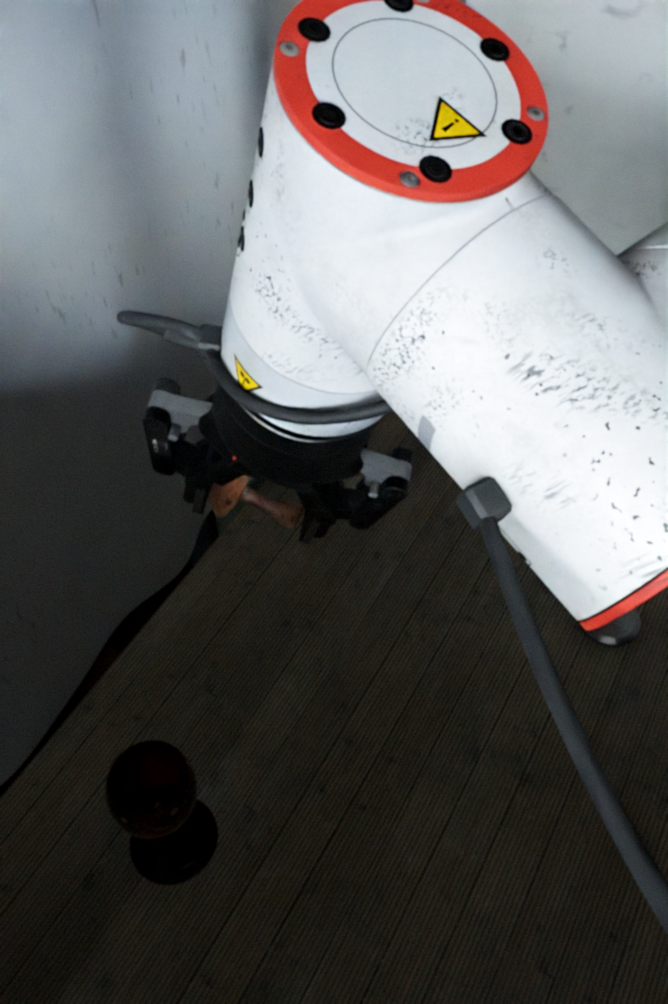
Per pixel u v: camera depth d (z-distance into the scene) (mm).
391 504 443
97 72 529
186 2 581
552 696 194
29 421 607
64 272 573
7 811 722
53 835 709
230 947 654
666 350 226
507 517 245
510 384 228
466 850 698
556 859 693
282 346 297
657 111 823
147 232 637
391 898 675
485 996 632
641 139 848
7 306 548
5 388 572
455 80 242
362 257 242
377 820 713
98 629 802
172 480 795
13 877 689
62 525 689
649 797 724
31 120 500
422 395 246
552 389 224
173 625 836
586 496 224
